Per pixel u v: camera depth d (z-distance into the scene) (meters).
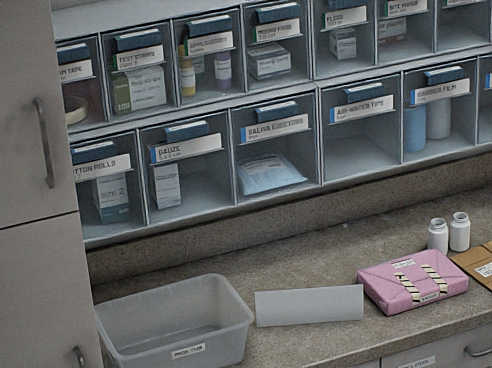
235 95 2.378
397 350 2.395
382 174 2.812
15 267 1.886
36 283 1.914
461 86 2.546
